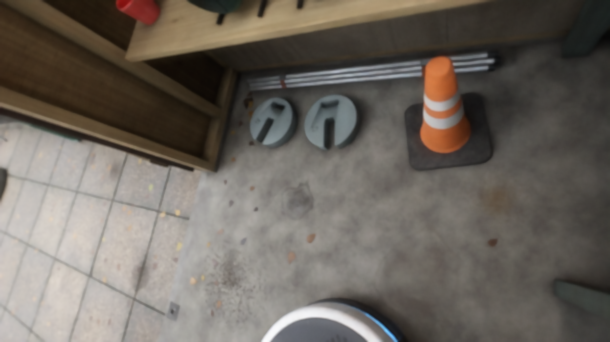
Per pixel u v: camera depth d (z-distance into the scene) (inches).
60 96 39.48
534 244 34.85
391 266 41.54
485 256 36.77
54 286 79.97
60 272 80.31
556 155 35.98
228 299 52.78
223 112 62.35
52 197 92.95
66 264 80.14
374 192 45.31
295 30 27.90
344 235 45.82
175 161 55.74
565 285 29.74
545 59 39.08
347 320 32.75
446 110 31.92
